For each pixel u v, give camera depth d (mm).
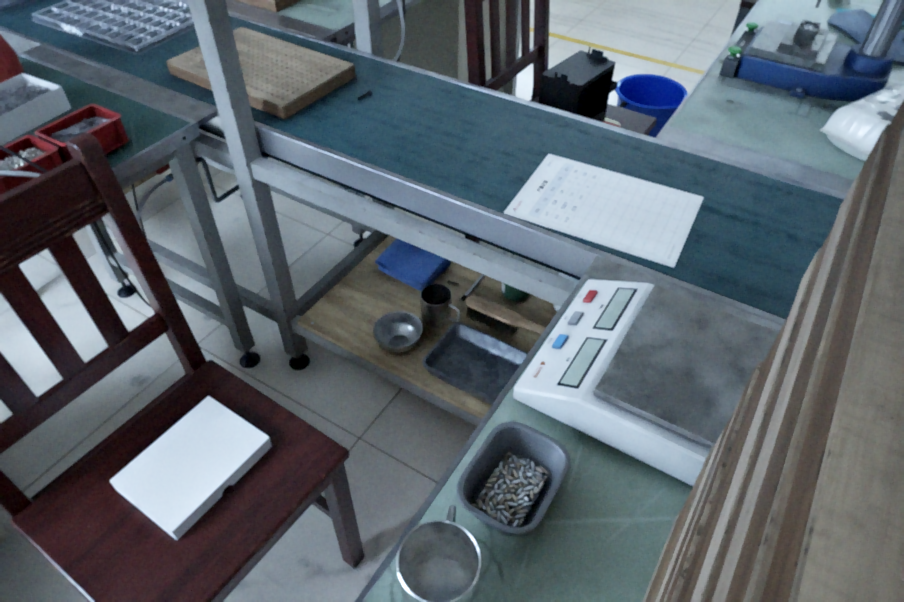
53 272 2102
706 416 724
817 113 1365
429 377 1535
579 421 778
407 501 1546
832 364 232
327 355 1863
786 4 1783
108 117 1247
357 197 1255
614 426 748
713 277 1007
